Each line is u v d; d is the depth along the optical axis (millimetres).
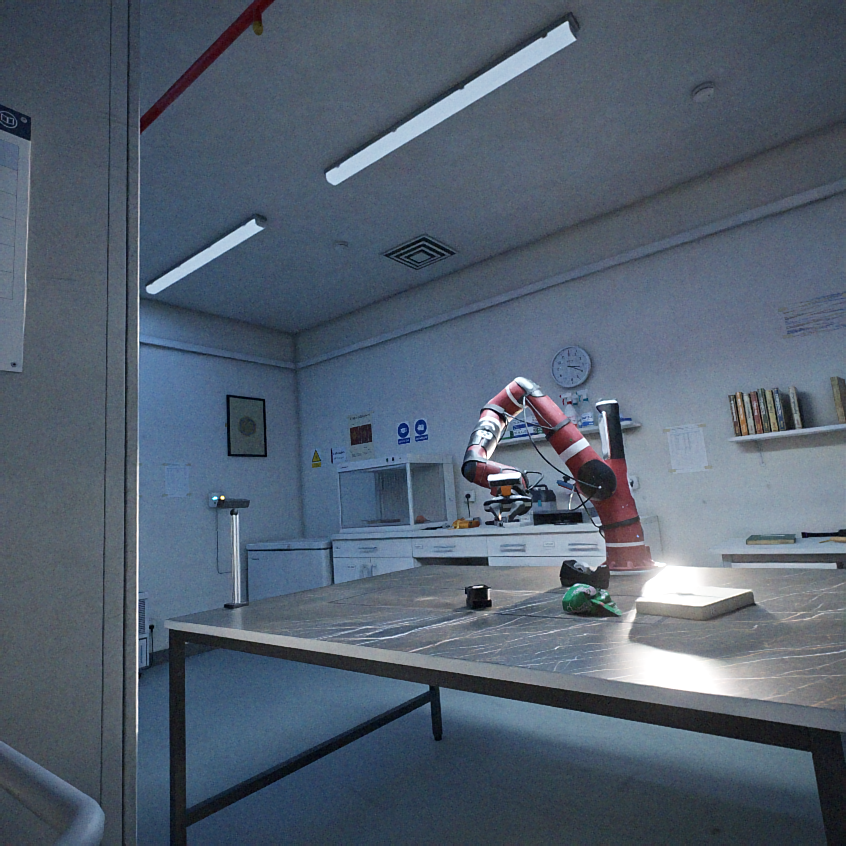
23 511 767
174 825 1641
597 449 3843
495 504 1529
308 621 1535
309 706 3170
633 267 3781
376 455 5145
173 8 2120
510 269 4390
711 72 2662
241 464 5269
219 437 5135
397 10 2201
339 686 3492
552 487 4031
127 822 806
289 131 2846
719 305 3430
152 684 3853
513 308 4347
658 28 2383
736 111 2956
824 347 3083
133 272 941
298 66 2439
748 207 3370
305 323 5720
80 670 790
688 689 804
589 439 3884
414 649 1147
